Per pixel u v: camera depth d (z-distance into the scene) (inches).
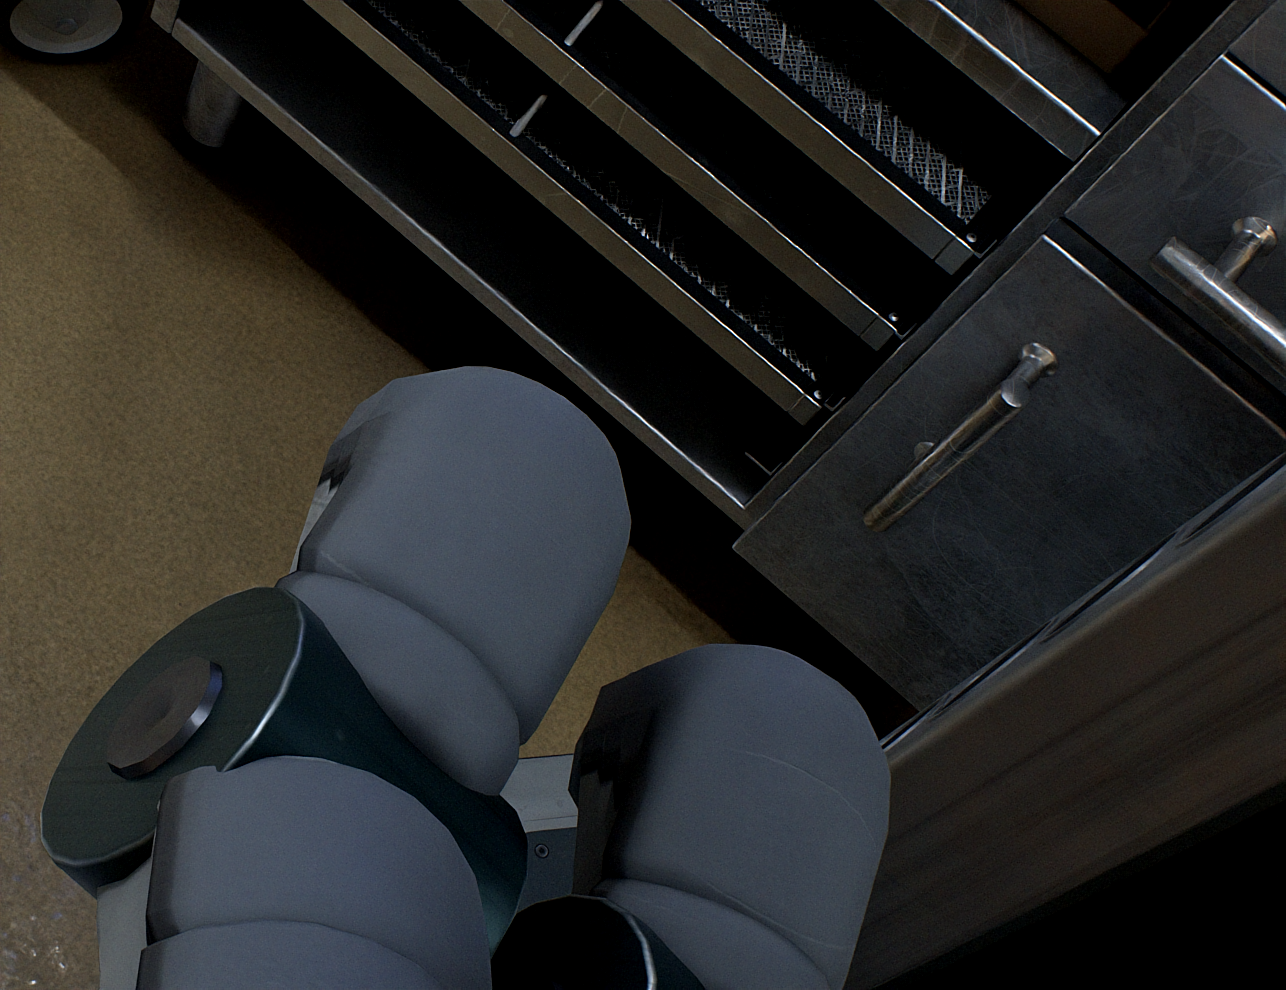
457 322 66.86
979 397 48.64
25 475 61.81
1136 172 42.07
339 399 64.89
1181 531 32.81
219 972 2.99
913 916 38.13
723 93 51.21
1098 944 34.58
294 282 66.28
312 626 3.56
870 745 3.96
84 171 66.43
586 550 3.83
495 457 3.80
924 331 49.61
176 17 61.18
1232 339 43.05
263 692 3.46
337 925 3.11
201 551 61.92
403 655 3.61
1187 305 43.26
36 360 63.40
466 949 3.24
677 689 3.98
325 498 4.00
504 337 66.98
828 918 3.78
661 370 59.48
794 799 3.82
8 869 57.00
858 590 55.77
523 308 59.42
